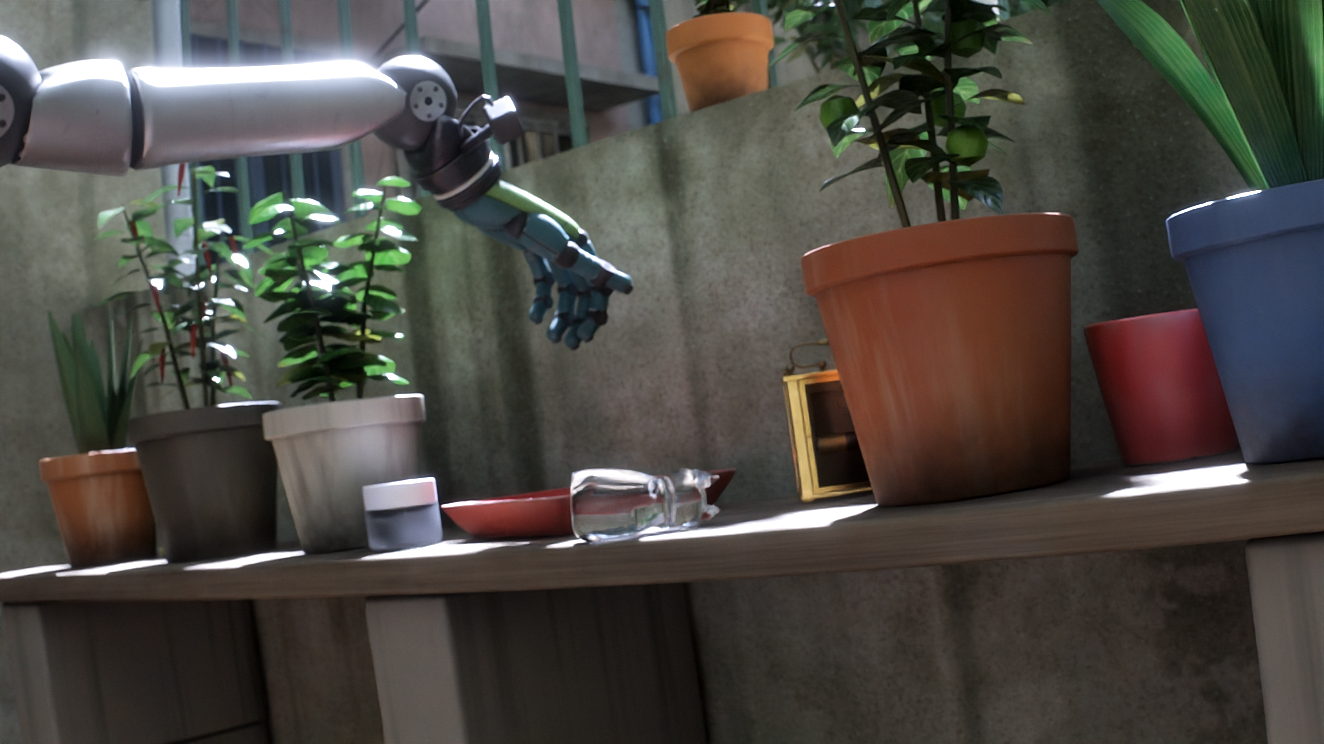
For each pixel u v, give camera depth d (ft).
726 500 4.085
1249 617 3.228
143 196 6.573
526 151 21.735
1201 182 3.298
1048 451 2.811
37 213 6.072
